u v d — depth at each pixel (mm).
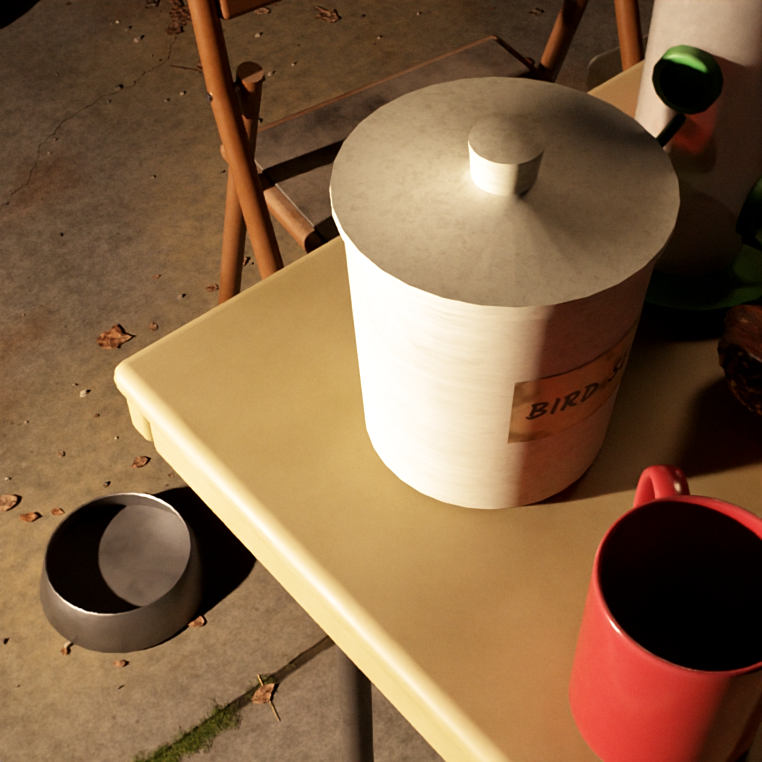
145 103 2019
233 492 650
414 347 553
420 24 2144
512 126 543
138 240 1818
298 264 751
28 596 1448
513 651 587
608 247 529
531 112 586
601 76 1521
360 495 644
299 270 747
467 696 573
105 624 1372
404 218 541
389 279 524
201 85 2046
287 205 1184
